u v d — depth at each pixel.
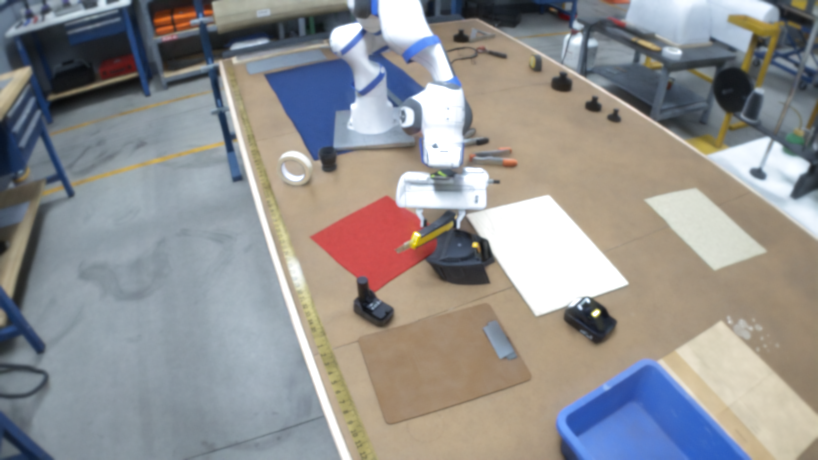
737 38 3.259
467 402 0.951
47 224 2.655
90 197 2.865
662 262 1.247
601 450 0.852
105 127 3.630
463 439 0.888
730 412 0.887
